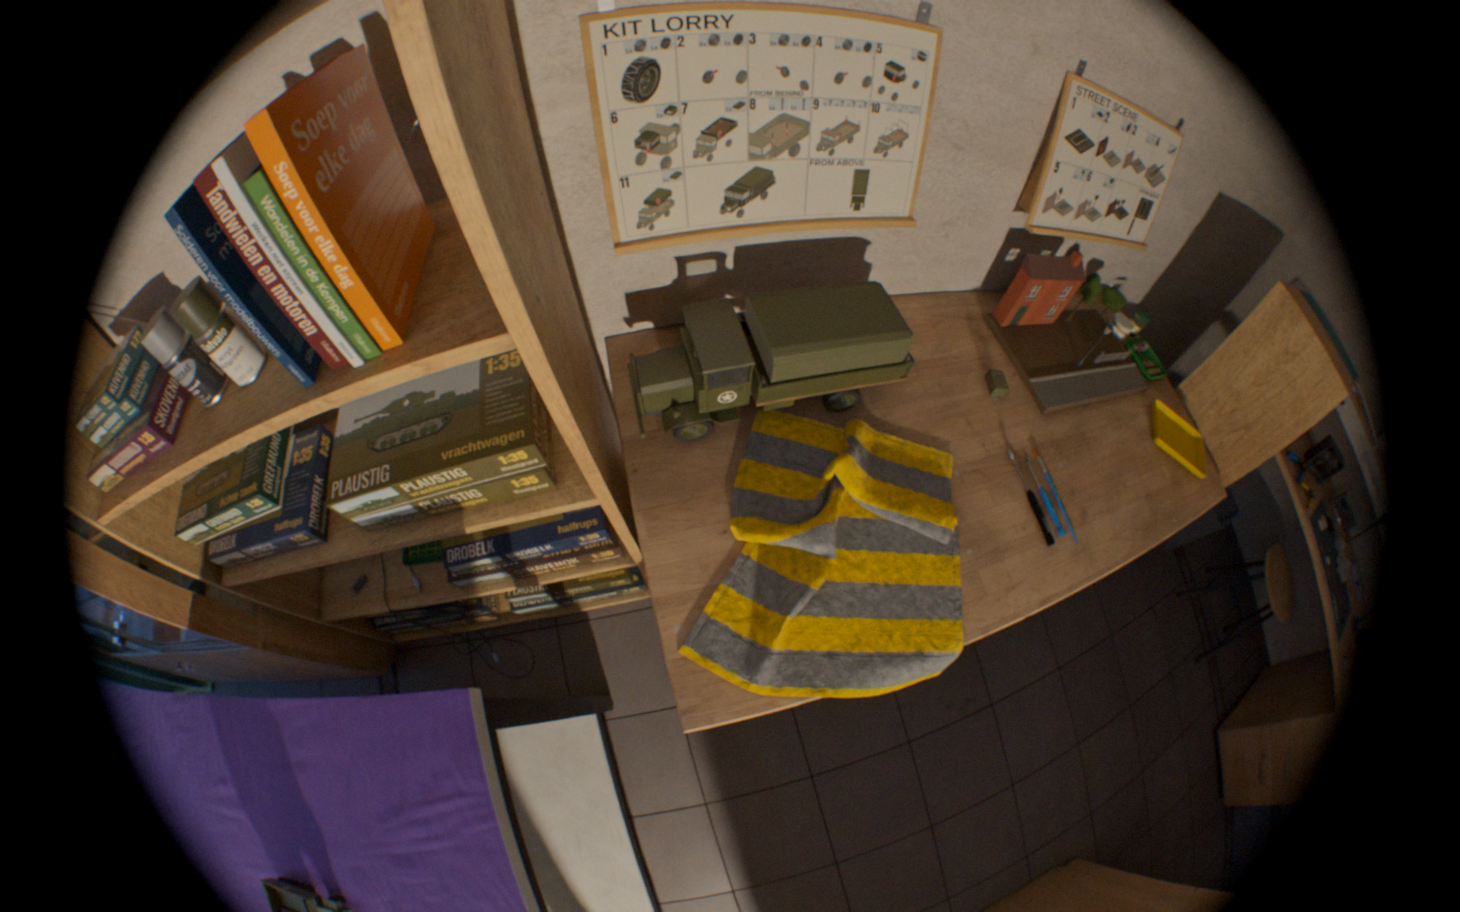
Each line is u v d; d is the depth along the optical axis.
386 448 0.547
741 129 0.461
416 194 0.362
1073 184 0.571
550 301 0.436
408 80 0.140
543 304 0.397
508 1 0.261
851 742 1.178
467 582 0.886
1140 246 0.688
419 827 0.374
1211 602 1.311
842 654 0.573
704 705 0.547
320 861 0.316
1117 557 0.633
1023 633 1.306
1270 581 0.865
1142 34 0.274
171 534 0.428
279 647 0.709
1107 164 0.530
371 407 0.576
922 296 0.865
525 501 0.649
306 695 1.114
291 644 0.755
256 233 0.178
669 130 0.444
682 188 0.513
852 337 0.588
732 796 1.110
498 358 0.611
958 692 1.233
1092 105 0.431
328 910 0.255
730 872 1.005
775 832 1.062
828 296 0.620
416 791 0.395
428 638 1.257
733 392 0.621
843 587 0.612
